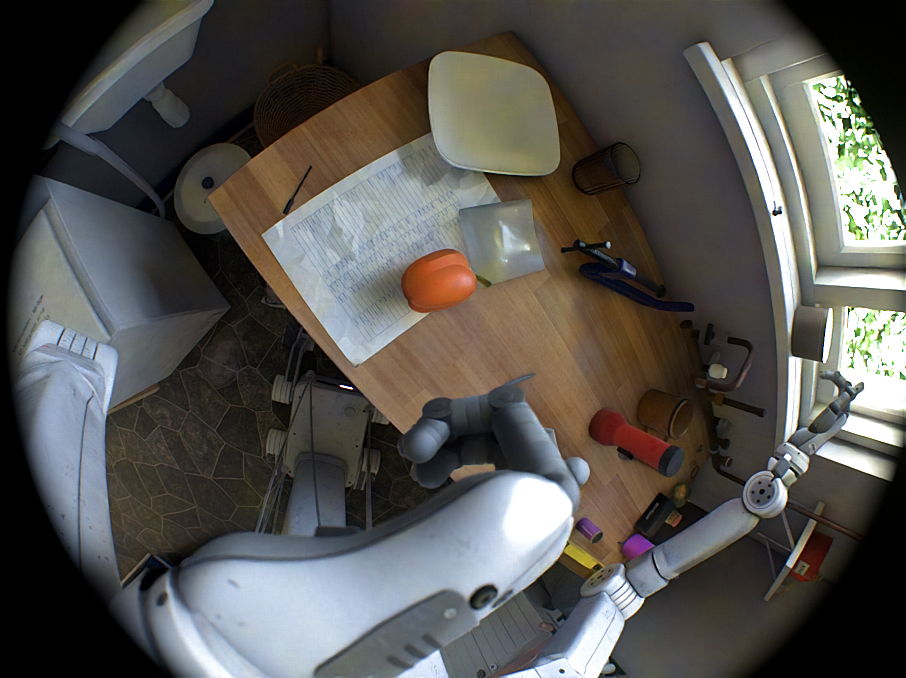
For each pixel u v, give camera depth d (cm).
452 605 5.2
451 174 39.9
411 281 34.0
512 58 40.3
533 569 7.0
